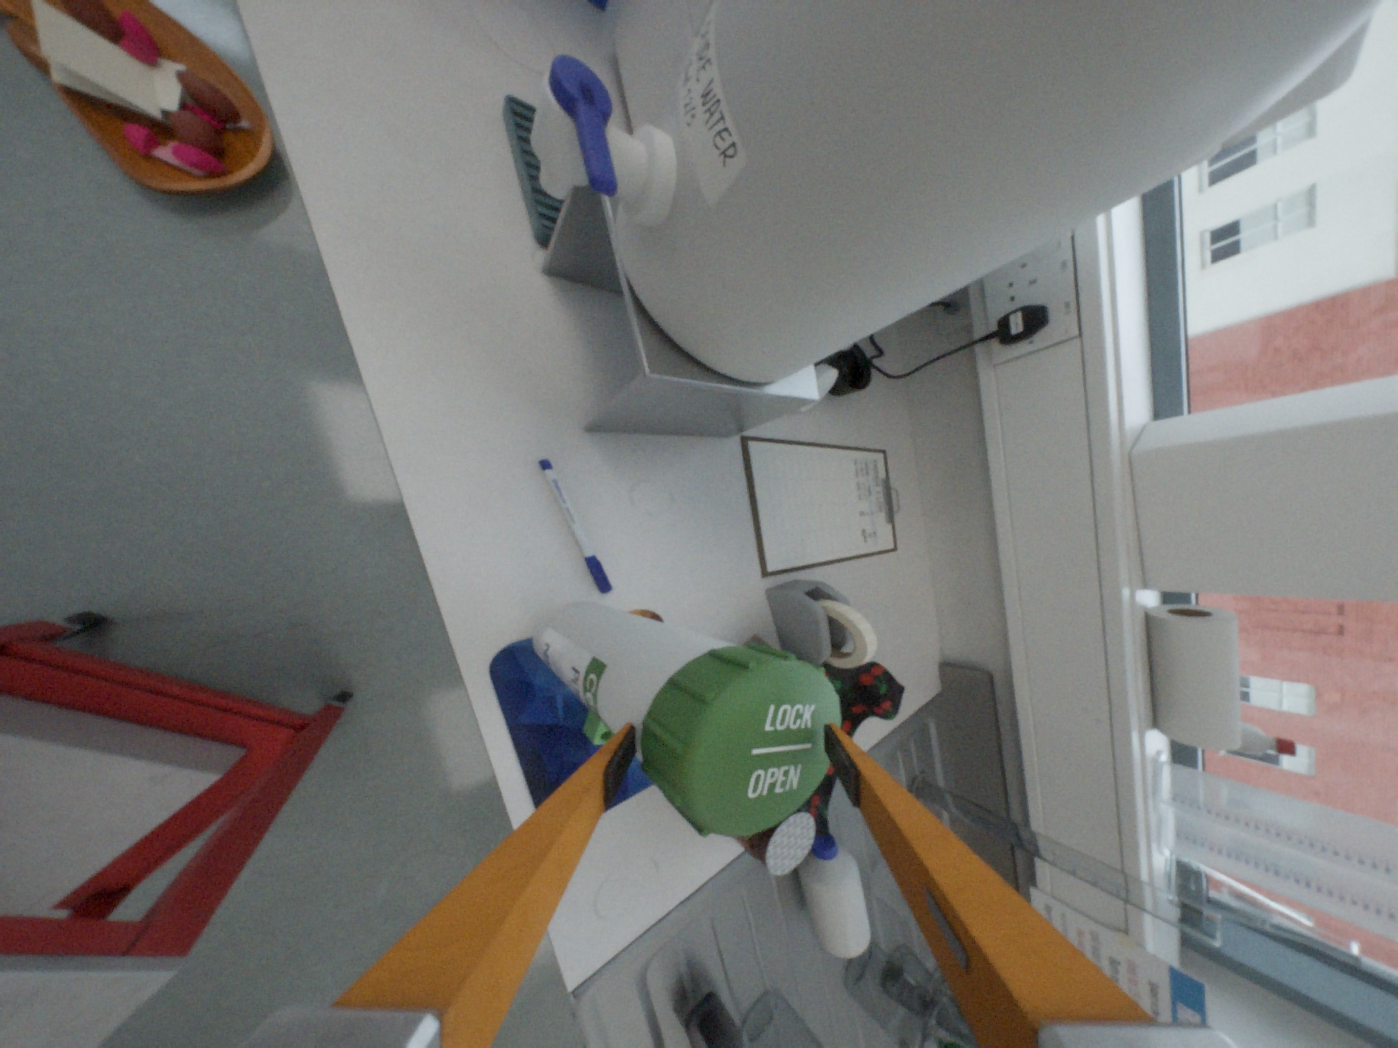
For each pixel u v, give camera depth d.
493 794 1.057
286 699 0.829
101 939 0.296
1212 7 0.089
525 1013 1.096
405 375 0.263
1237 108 0.111
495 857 0.073
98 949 0.290
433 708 0.981
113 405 0.706
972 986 0.057
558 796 0.093
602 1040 0.333
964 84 0.108
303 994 0.836
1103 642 0.511
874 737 0.601
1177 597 0.721
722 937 0.422
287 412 0.836
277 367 0.829
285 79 0.232
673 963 0.385
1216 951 0.792
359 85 0.252
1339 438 0.384
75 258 0.685
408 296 0.265
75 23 0.637
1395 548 0.401
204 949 0.757
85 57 0.636
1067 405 0.479
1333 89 0.269
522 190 0.305
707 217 0.169
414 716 0.958
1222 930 0.823
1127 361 0.506
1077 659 0.538
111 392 0.704
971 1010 0.057
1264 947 0.786
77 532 0.681
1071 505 0.501
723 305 0.202
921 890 0.072
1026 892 0.741
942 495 0.676
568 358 0.329
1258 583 0.486
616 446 0.354
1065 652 0.547
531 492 0.310
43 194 0.667
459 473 0.281
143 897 0.716
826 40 0.113
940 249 0.155
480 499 0.289
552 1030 1.138
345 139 0.247
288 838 0.827
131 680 0.593
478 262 0.290
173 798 0.548
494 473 0.294
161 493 0.736
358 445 0.904
